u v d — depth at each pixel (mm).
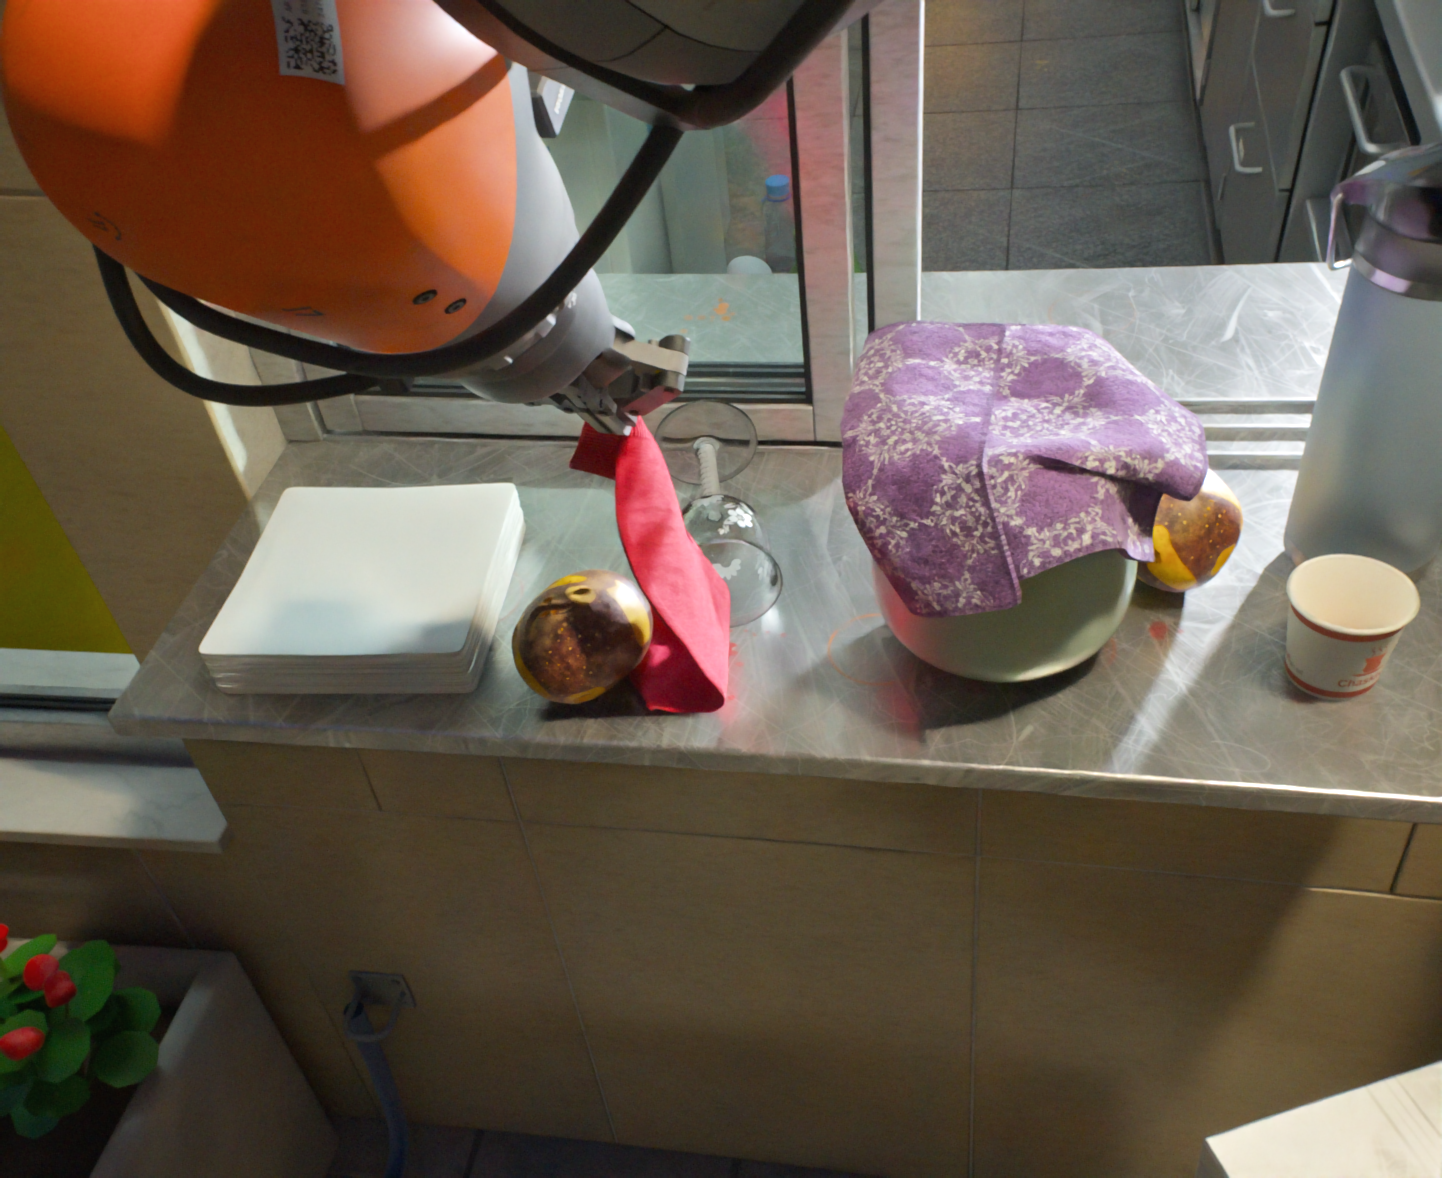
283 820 1318
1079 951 1250
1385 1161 591
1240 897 1160
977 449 704
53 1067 1238
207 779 1290
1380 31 2020
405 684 863
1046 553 698
